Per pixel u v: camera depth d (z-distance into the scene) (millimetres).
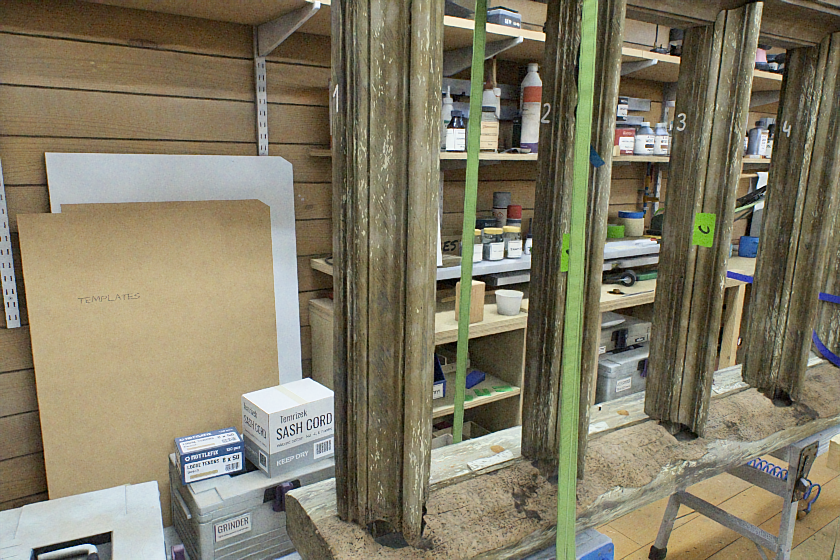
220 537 1421
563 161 1123
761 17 1330
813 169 1545
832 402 1722
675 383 1427
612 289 2184
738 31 1261
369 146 897
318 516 1059
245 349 1760
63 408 1501
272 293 1787
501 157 1831
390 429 990
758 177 2777
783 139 1564
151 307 1591
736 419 1545
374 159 896
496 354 1944
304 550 1107
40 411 1474
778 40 1427
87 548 1063
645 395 1504
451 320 1735
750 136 2773
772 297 1630
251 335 1765
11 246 1464
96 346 1528
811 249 1574
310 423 1547
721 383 1736
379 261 932
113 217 1518
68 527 1107
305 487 1174
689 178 1345
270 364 1809
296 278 1840
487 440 1351
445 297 1945
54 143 1476
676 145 1351
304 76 1799
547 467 1291
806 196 1556
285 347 1847
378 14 857
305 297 1932
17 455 1553
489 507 1132
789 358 1646
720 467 1429
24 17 1400
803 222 1571
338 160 922
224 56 1665
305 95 1811
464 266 1283
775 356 1647
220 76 1664
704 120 1306
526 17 2237
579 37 1070
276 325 1822
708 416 1521
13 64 1404
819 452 1674
